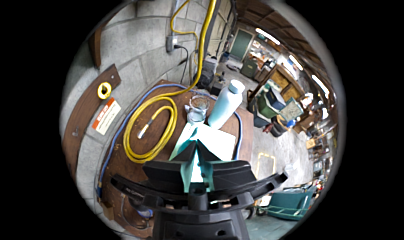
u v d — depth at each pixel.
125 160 0.209
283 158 1.305
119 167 0.184
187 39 0.478
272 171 1.119
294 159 1.333
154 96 0.388
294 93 1.141
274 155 1.314
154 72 0.400
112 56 0.108
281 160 1.271
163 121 0.331
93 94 0.093
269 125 1.446
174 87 0.445
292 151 1.466
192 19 0.320
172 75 0.610
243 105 1.839
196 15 0.304
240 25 2.111
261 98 1.368
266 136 1.524
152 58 0.319
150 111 0.341
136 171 0.205
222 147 0.321
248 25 1.923
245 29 2.215
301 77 2.362
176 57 0.517
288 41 1.021
